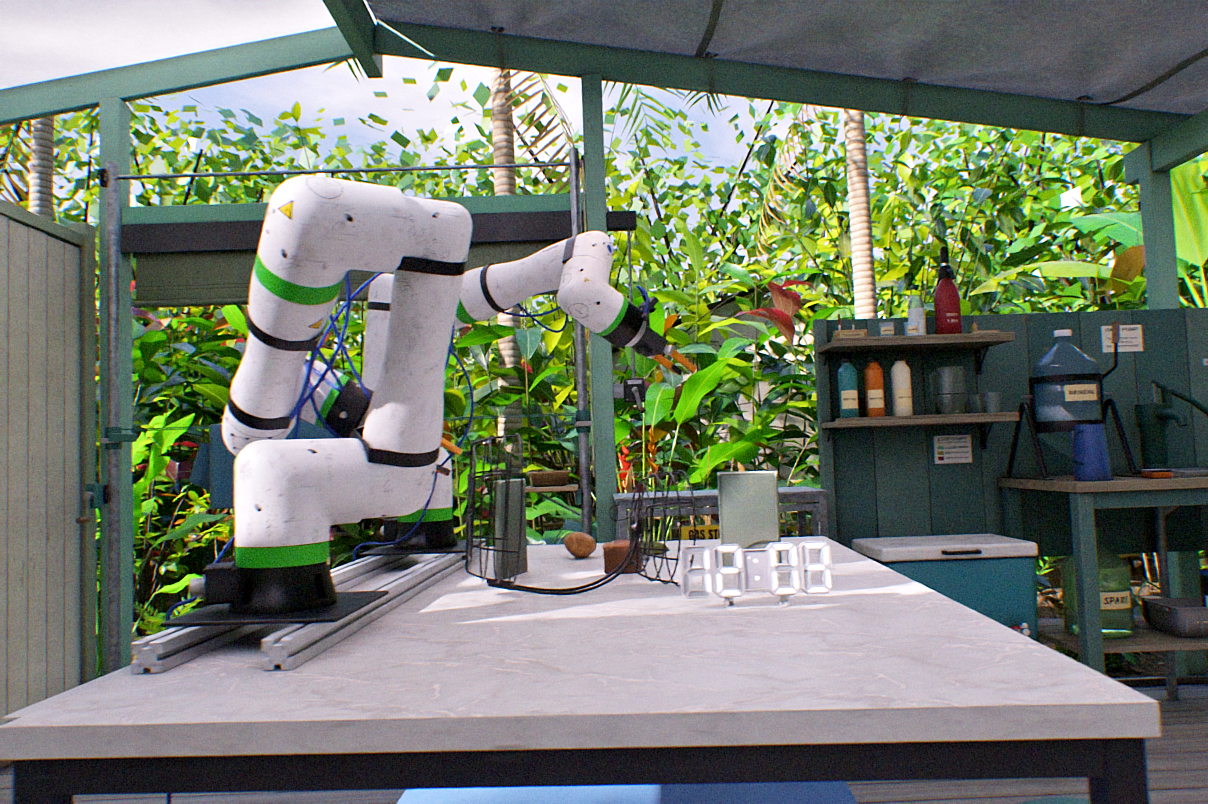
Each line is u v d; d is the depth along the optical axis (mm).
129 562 3772
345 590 1845
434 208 1324
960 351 3758
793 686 982
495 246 3853
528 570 2060
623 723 901
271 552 1319
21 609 3221
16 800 939
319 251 1231
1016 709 882
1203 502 3154
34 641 3289
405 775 919
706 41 3689
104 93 3849
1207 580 3332
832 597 1546
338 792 2858
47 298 3444
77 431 3614
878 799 2644
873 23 3349
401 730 912
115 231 3613
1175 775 2746
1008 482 3632
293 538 1329
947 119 3932
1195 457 3751
